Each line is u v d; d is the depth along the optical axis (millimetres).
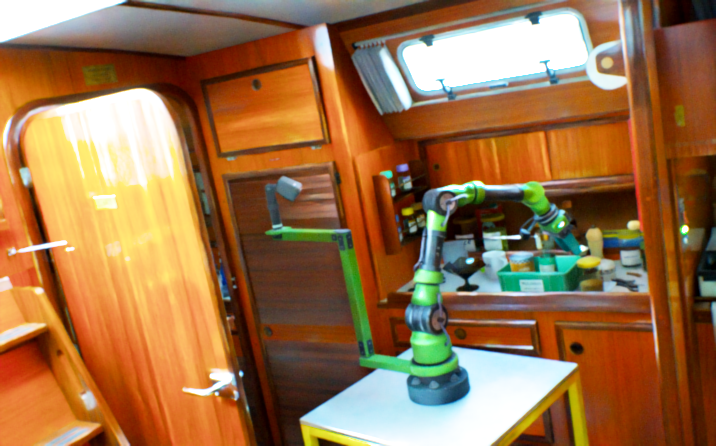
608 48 1615
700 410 1939
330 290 2634
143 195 1819
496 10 2155
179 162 1695
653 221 1544
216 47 2605
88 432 1942
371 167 2496
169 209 1771
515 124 2446
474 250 2844
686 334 1744
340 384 2731
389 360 2005
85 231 2031
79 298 2155
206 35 2374
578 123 2412
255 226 2735
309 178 2548
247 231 2765
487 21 2193
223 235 2827
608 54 1619
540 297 2184
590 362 2165
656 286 1578
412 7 2243
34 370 2006
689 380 1766
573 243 2087
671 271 1617
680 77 1578
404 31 2327
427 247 1902
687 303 1731
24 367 1988
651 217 1544
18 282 2111
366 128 2541
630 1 1451
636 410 2132
